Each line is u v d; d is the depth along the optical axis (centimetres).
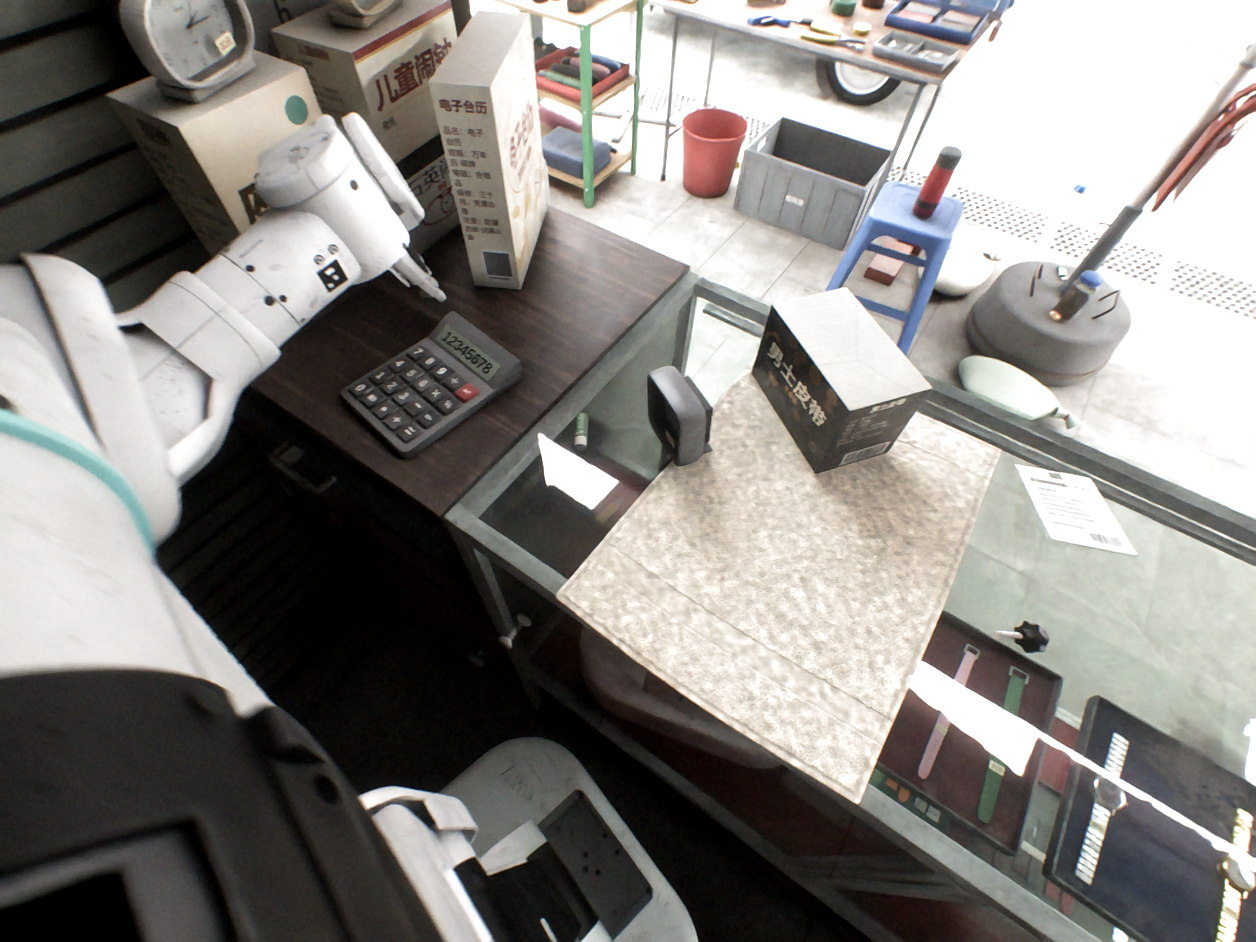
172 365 42.4
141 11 52.2
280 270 45.0
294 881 8.7
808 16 209.8
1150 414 202.4
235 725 10.2
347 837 11.0
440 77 63.8
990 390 197.3
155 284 79.7
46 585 9.4
